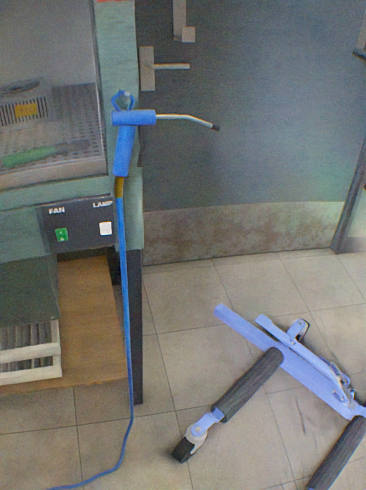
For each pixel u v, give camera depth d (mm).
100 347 1292
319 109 1148
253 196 1471
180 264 1732
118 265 1651
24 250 725
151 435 1261
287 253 1740
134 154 595
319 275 1642
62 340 1321
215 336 1481
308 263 1693
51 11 810
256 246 1690
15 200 636
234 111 1168
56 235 704
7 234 690
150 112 507
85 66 965
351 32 909
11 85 800
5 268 933
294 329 1293
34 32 855
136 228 718
